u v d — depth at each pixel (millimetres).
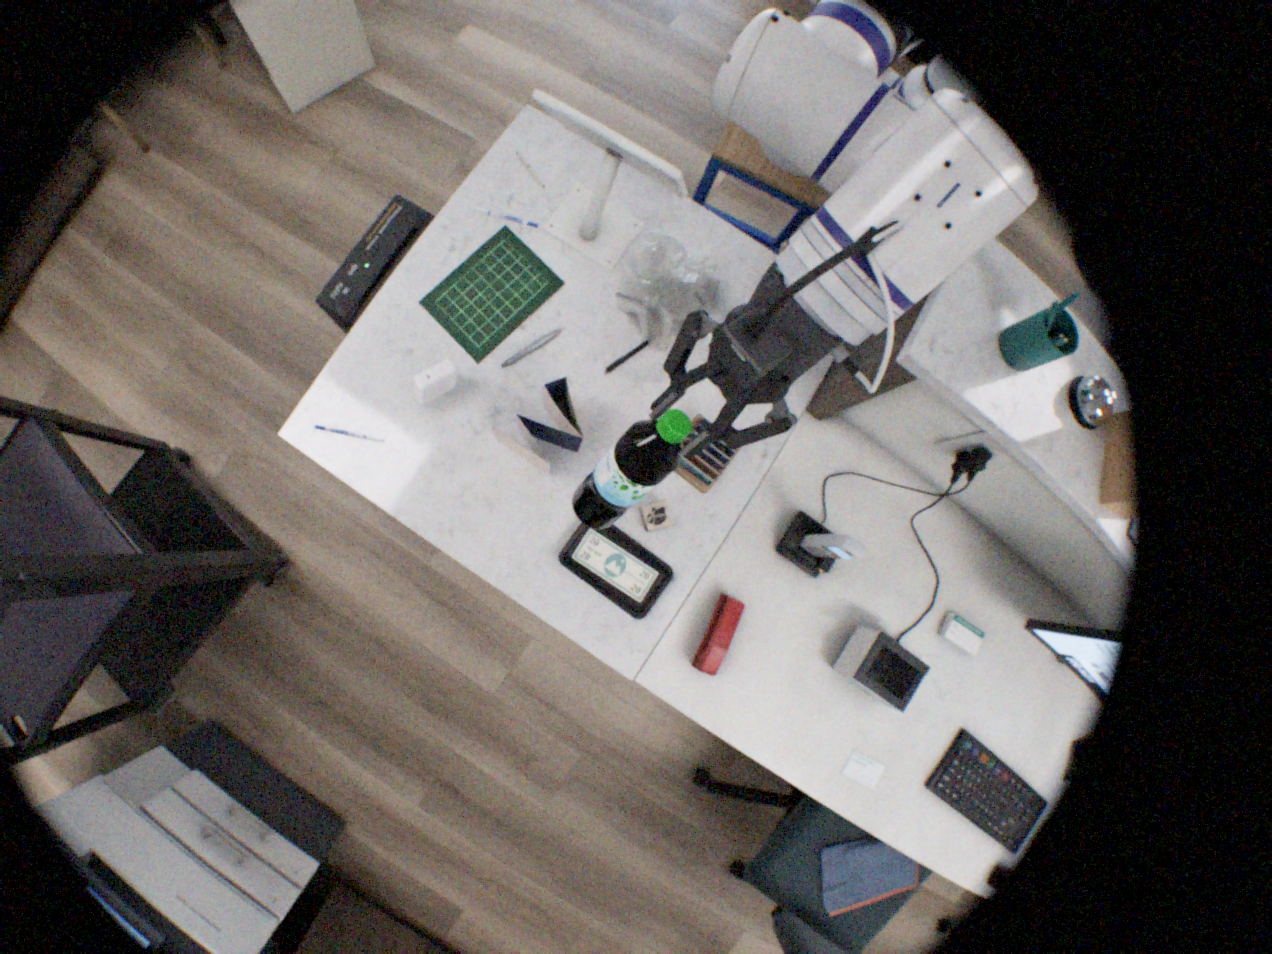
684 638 974
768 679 969
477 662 1697
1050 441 668
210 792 1328
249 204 1810
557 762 1674
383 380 1008
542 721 1683
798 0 1890
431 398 977
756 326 350
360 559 1719
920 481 996
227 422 1752
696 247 1028
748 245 1029
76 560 846
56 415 1144
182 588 1518
